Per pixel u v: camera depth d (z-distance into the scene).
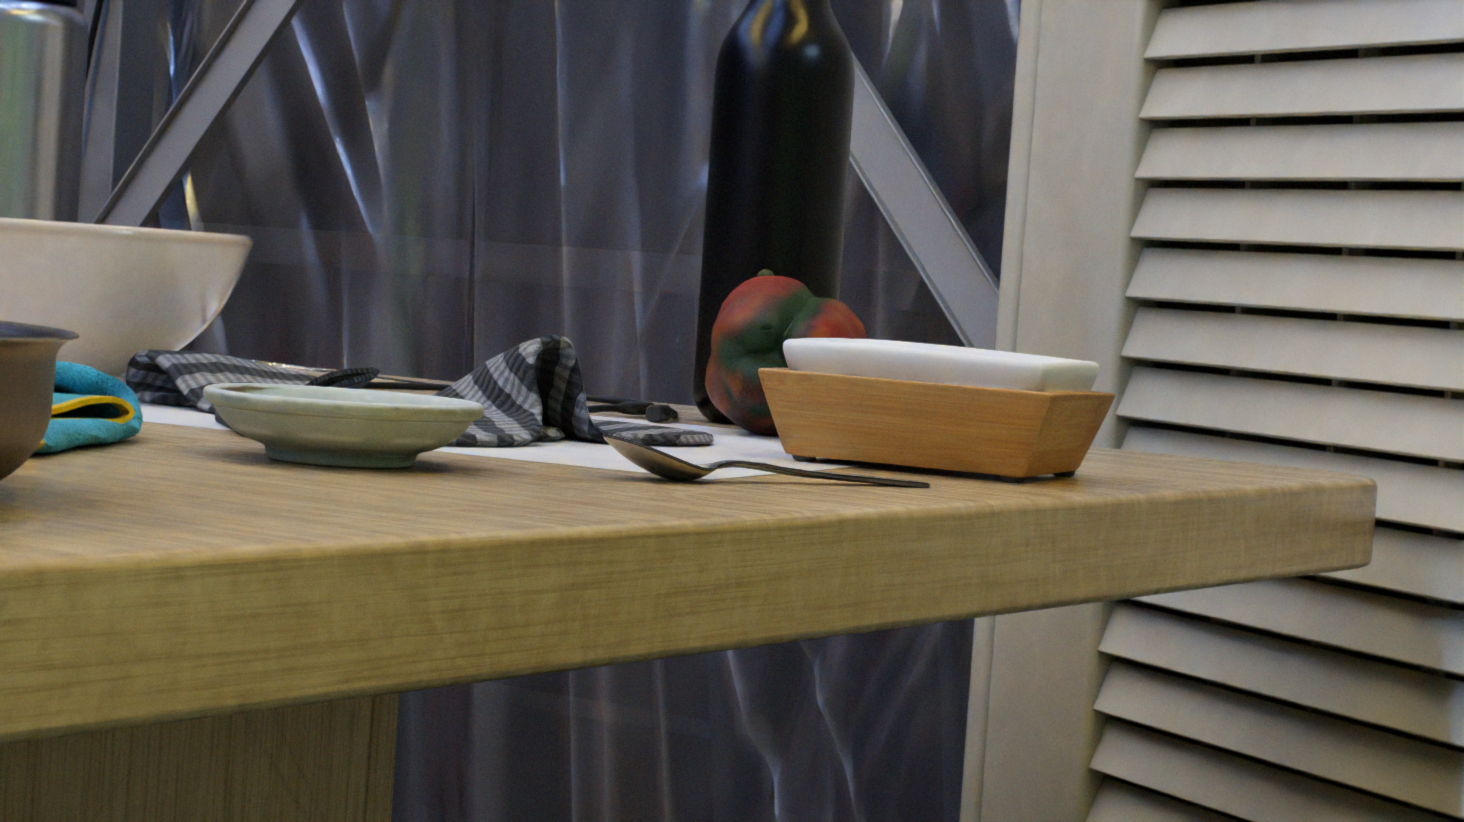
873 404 1.154
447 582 0.771
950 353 1.145
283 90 4.475
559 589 0.814
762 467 1.042
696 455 1.170
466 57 4.278
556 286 4.188
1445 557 1.391
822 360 1.165
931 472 1.172
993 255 3.798
